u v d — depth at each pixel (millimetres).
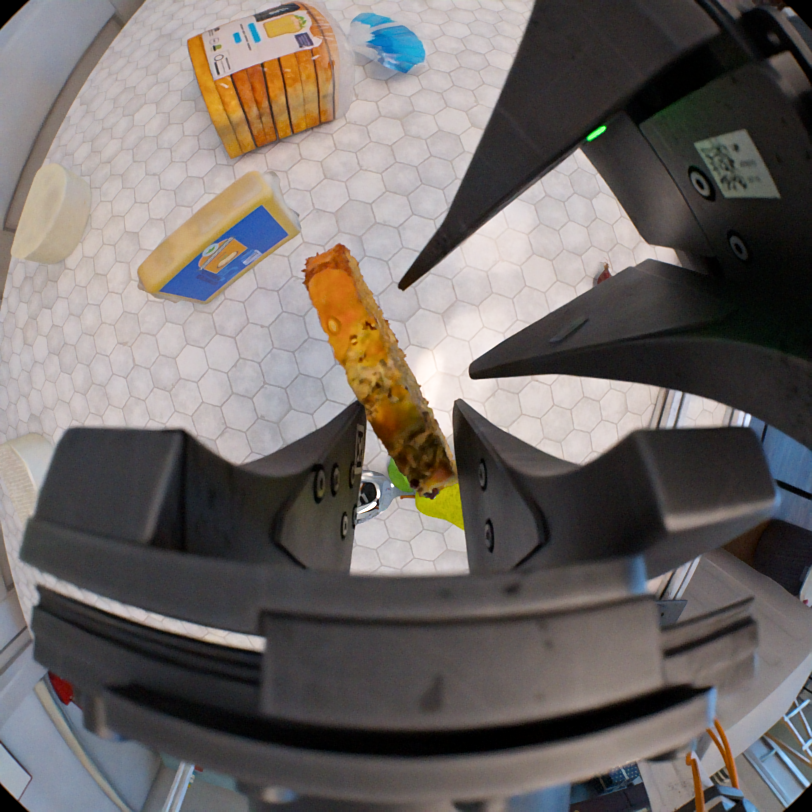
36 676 413
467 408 126
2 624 372
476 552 105
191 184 334
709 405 405
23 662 392
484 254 365
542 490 57
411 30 317
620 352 82
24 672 379
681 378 71
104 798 467
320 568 80
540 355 104
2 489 364
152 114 312
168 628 408
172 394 366
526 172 66
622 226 367
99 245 334
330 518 90
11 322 333
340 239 356
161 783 890
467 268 367
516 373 115
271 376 371
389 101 334
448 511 332
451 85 334
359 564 405
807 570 979
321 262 128
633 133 64
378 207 353
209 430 374
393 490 384
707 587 1128
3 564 427
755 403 53
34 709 372
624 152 76
